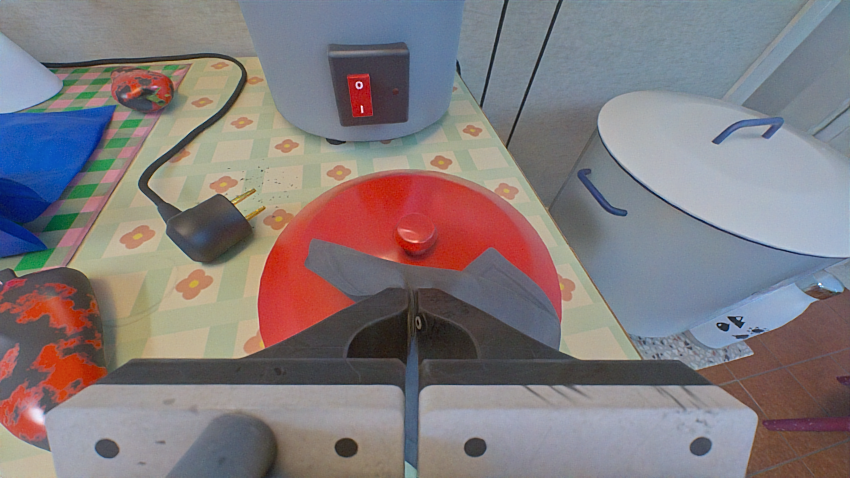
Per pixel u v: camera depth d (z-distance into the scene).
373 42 0.212
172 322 0.178
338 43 0.209
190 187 0.250
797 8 0.556
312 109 0.255
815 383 0.936
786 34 0.582
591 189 0.423
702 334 0.599
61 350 0.146
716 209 0.337
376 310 0.088
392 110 0.243
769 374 0.946
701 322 0.487
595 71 0.568
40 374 0.139
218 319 0.181
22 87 0.302
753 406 0.885
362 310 0.088
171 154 0.267
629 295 0.472
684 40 0.557
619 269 0.457
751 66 0.638
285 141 0.297
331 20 0.199
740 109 0.482
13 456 0.136
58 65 0.363
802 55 1.140
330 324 0.077
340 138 0.272
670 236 0.376
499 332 0.074
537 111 0.612
